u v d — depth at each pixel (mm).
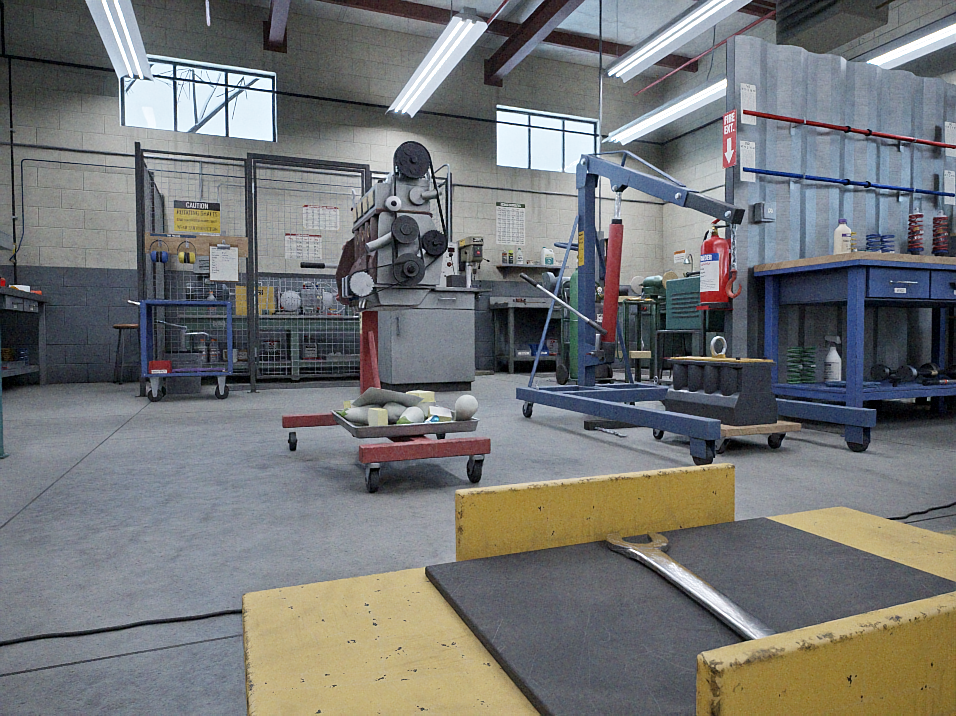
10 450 2695
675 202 2962
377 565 1326
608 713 291
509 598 419
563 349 6209
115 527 1598
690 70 8660
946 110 4043
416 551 1412
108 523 1633
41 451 2668
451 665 349
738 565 477
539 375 7569
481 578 454
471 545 499
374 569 1304
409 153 2158
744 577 454
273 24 6794
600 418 3663
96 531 1566
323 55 7516
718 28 7705
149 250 5031
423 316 5341
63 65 6488
